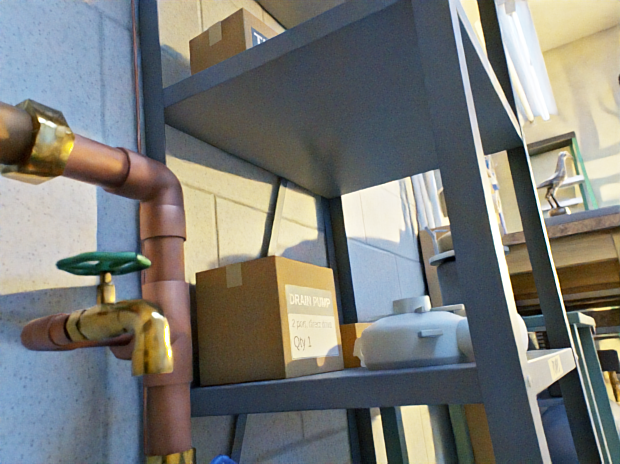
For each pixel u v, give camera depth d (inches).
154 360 12.97
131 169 19.78
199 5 35.74
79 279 22.91
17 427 19.48
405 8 21.94
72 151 17.84
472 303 17.91
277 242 37.79
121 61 28.09
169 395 19.44
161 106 27.83
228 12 38.87
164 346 13.30
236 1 40.26
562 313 35.67
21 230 21.16
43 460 20.04
